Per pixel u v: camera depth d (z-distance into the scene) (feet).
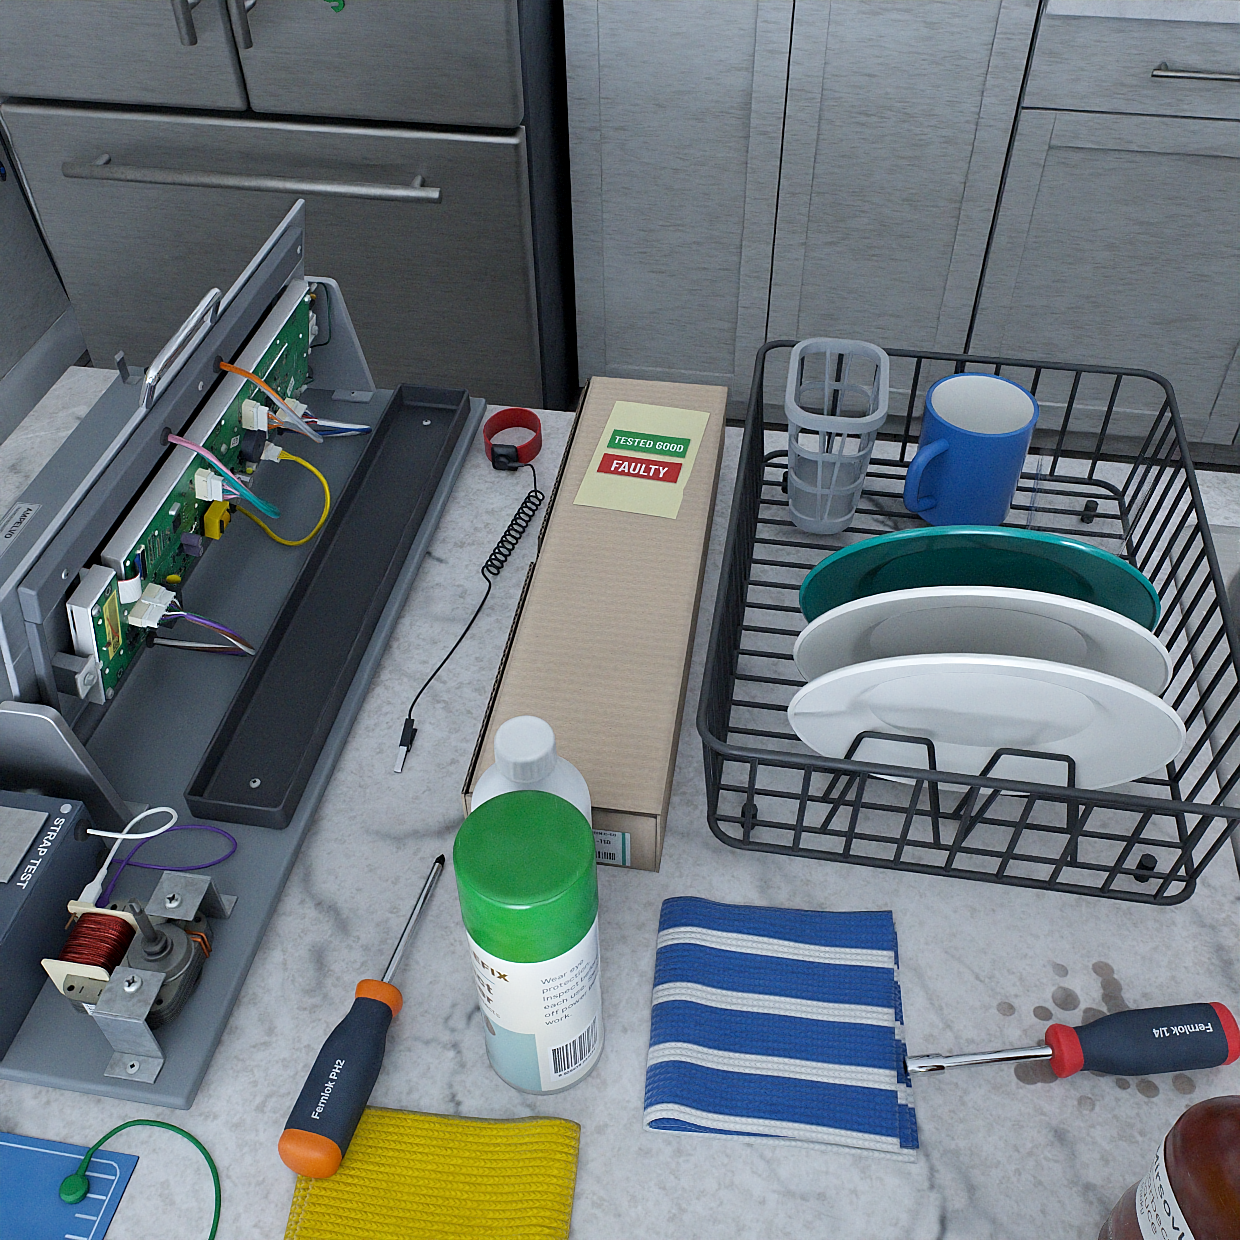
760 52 6.681
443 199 6.793
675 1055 2.161
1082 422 7.948
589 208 7.483
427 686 2.847
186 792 2.463
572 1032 2.037
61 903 2.270
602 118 7.111
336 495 3.242
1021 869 2.482
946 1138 2.100
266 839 2.468
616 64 6.883
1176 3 6.051
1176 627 2.675
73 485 3.280
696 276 7.715
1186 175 6.786
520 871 1.772
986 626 2.266
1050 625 2.223
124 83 6.628
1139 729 2.124
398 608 2.951
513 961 1.841
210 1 6.242
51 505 3.221
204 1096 2.162
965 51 6.533
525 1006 1.938
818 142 7.000
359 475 3.235
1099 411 7.871
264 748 2.622
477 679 2.861
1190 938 2.368
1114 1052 2.115
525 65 6.452
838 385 3.120
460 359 7.519
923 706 2.277
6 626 2.147
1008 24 6.379
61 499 3.239
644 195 7.397
